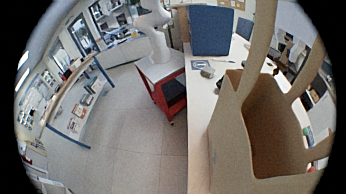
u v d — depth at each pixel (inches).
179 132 41.46
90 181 29.38
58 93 22.36
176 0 49.58
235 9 47.02
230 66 16.86
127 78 71.91
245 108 7.24
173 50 31.93
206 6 10.62
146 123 46.17
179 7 16.98
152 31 18.87
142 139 41.71
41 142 47.61
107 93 66.03
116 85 69.50
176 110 38.21
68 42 58.91
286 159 2.35
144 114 49.33
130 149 39.47
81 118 42.91
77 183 26.98
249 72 2.19
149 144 40.02
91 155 38.44
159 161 35.39
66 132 50.62
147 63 28.82
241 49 21.63
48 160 32.26
